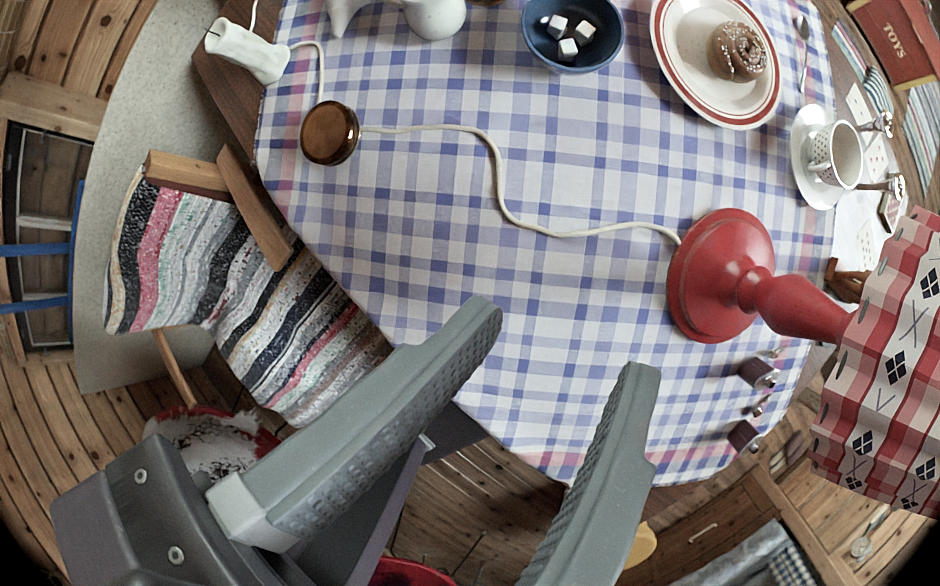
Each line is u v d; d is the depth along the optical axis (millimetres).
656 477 315
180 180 422
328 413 65
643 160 307
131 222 372
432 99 339
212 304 691
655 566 821
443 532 1200
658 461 314
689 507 982
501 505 1136
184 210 458
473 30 328
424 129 338
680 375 308
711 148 292
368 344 652
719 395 298
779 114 270
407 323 355
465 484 1156
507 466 1119
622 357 319
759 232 265
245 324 654
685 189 300
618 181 312
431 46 336
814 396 444
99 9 349
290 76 368
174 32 403
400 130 340
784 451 866
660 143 302
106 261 553
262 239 461
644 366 80
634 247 313
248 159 813
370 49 348
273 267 453
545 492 1099
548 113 320
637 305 315
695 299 280
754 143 281
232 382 1351
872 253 239
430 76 338
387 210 353
